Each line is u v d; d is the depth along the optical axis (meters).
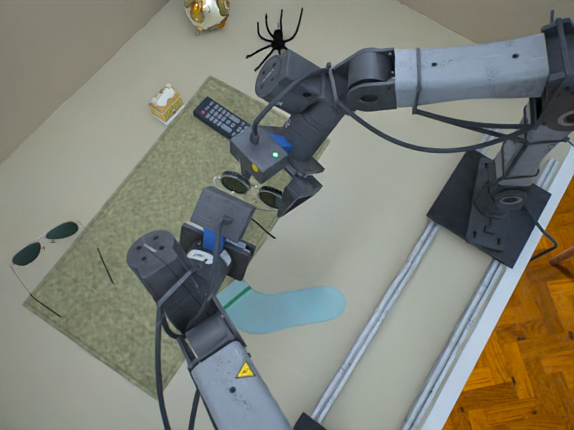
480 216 0.921
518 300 1.728
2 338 0.851
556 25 0.534
